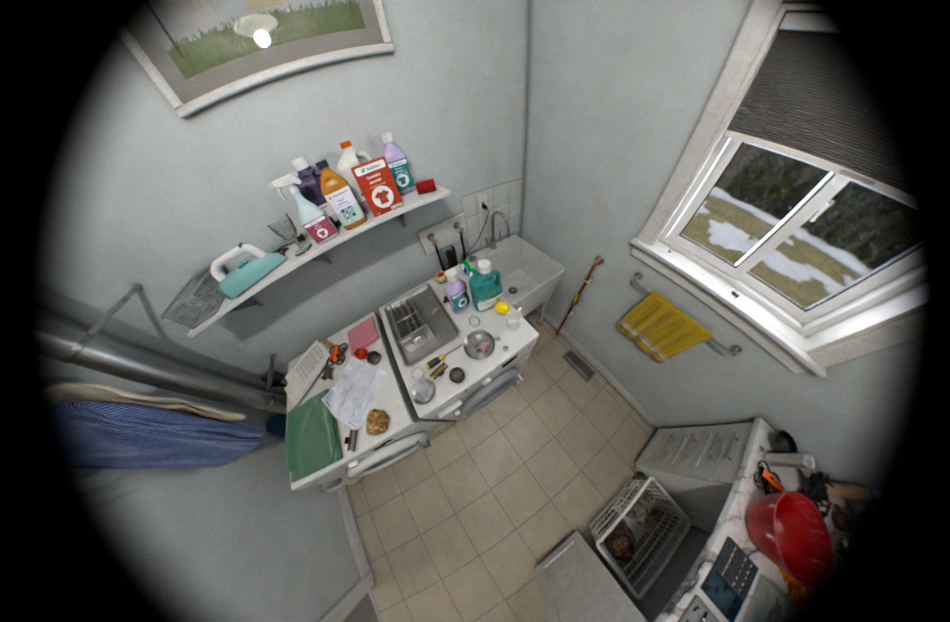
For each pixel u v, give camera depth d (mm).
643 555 663
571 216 1060
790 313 377
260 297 700
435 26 432
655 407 1090
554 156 918
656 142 499
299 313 891
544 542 836
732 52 197
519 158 1079
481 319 940
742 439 480
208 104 248
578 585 475
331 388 767
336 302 1009
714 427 663
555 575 588
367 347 899
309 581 468
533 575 716
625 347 1158
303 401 726
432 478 1166
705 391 713
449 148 822
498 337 858
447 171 903
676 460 725
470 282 829
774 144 238
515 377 1058
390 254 1041
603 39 406
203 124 271
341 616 433
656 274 766
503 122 858
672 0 212
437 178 901
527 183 1213
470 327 917
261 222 547
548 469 1134
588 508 924
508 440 1304
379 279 1103
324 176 464
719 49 216
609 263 991
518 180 1199
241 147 374
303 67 335
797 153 204
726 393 610
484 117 792
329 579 542
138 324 352
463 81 626
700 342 628
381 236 937
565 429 1294
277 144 438
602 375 1513
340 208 549
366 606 599
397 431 644
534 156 1029
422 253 1174
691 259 649
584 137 720
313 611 375
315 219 521
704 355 674
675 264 639
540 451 1222
